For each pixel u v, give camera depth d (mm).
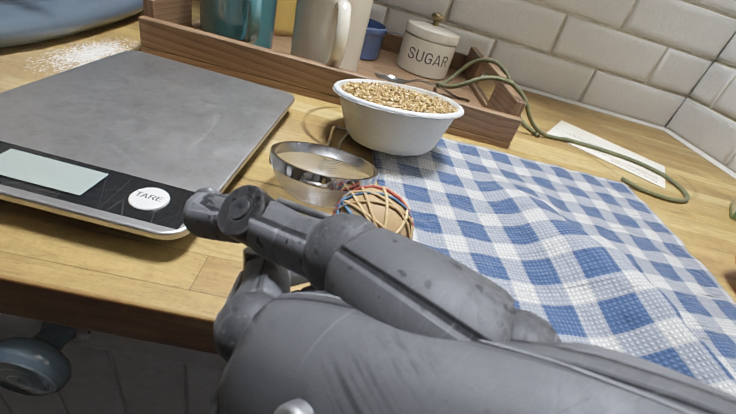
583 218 317
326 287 69
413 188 284
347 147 318
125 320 160
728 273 309
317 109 365
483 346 50
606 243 241
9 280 149
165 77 299
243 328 67
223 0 374
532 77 680
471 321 53
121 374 224
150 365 217
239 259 188
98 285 156
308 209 90
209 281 172
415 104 305
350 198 191
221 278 175
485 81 662
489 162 366
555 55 661
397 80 481
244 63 370
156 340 167
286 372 55
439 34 505
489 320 53
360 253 66
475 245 244
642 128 684
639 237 317
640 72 666
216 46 362
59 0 344
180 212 180
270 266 93
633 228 329
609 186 396
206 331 162
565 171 396
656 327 194
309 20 382
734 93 604
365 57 531
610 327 204
